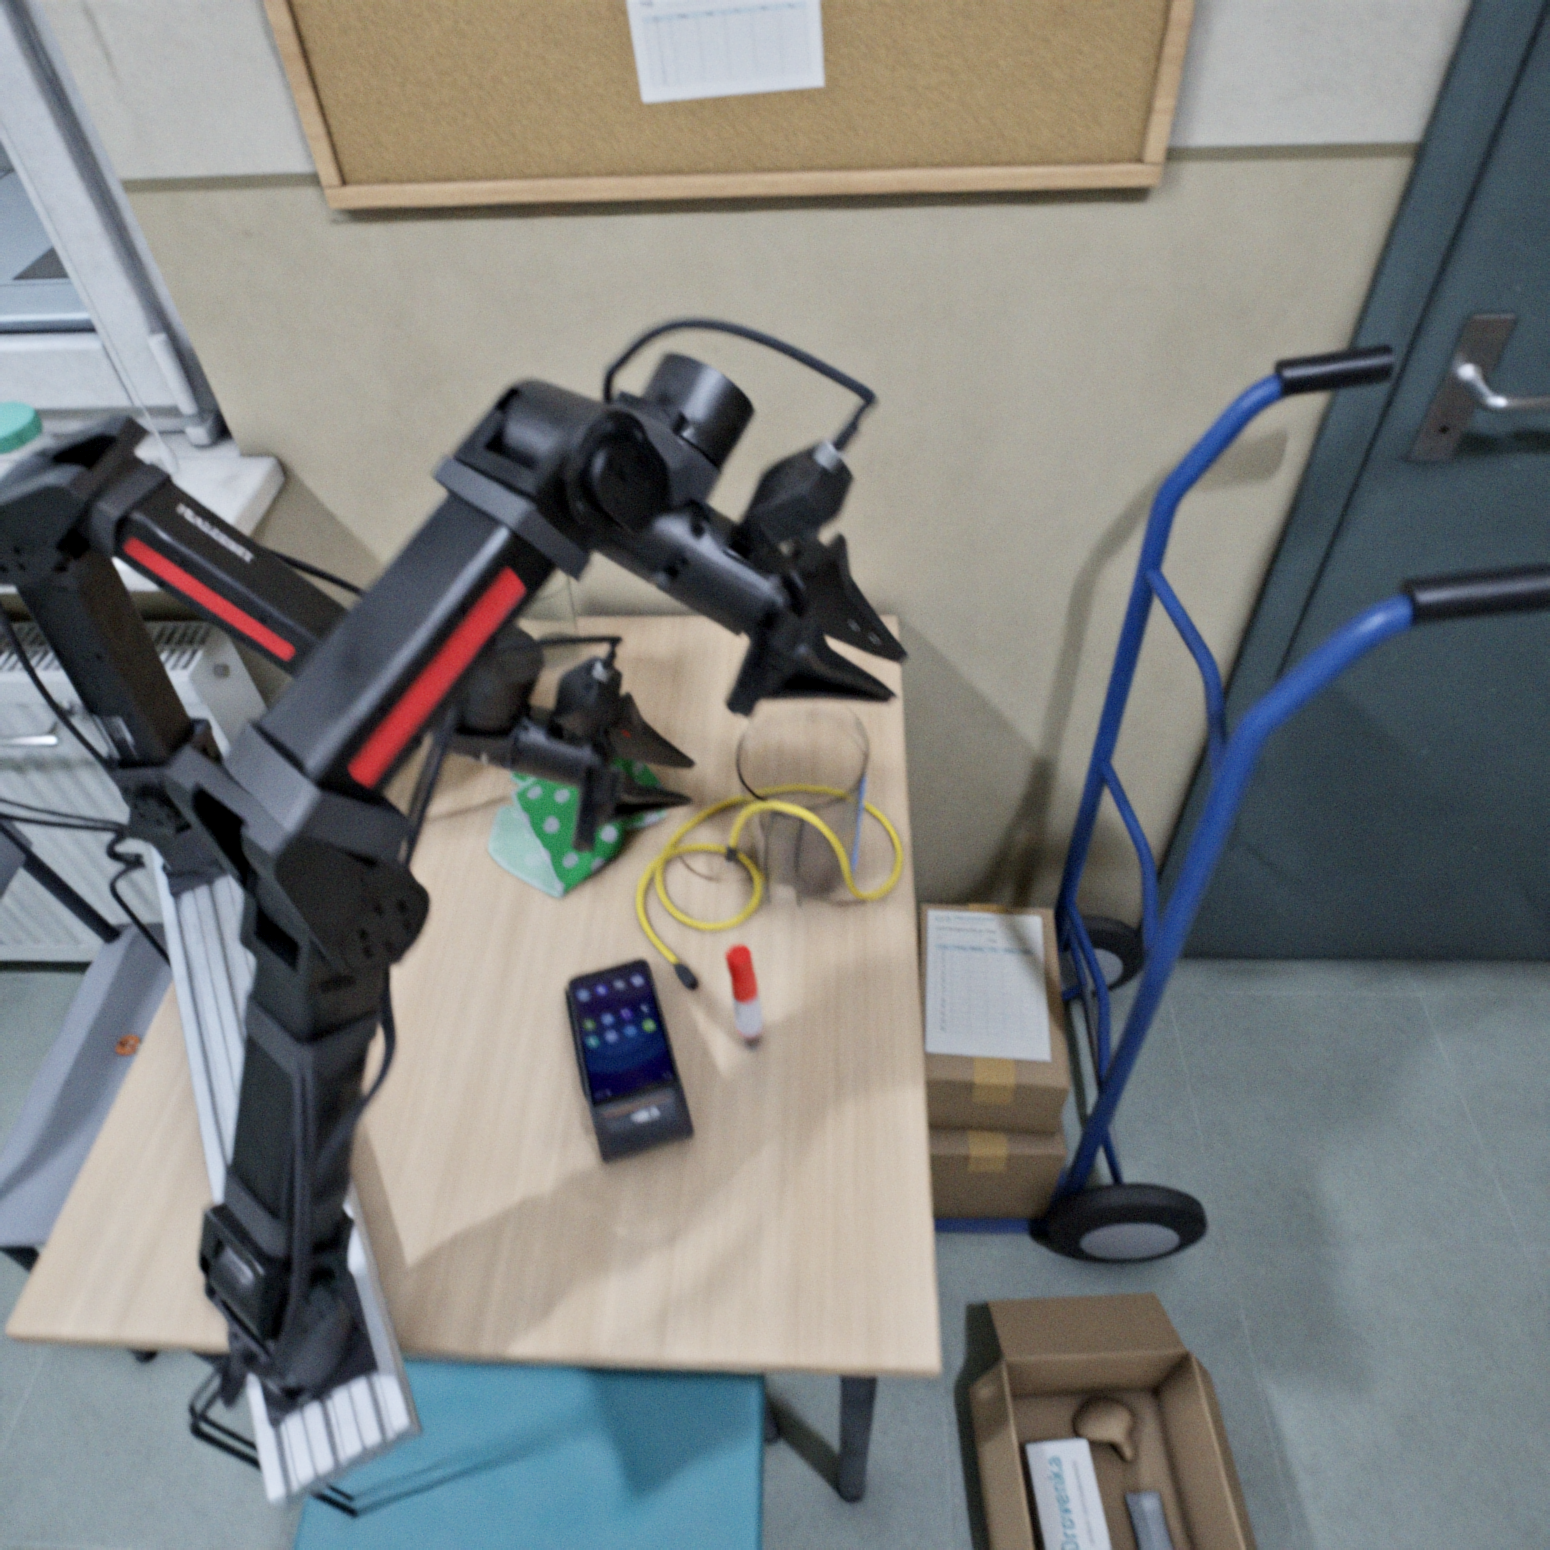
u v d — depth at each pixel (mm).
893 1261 760
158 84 886
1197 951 1757
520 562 515
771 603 596
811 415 1085
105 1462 1337
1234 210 927
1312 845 1548
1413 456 1086
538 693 1183
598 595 1265
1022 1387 1313
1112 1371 1271
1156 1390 1344
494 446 527
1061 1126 1354
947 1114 1330
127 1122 854
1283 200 919
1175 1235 1352
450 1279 763
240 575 731
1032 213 936
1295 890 1627
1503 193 907
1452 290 968
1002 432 1091
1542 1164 1522
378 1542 894
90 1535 1285
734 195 918
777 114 876
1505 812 1480
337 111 886
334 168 914
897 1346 723
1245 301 984
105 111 903
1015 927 1405
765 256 972
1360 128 876
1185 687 1335
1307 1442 1304
